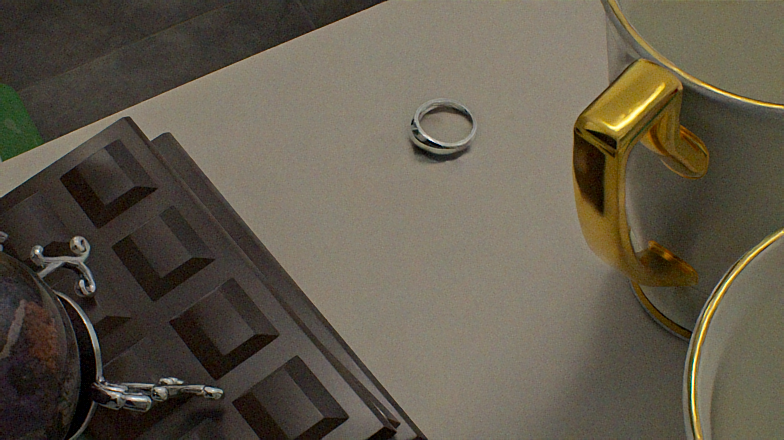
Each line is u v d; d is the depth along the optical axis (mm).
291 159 432
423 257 409
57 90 1651
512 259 406
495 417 379
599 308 395
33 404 302
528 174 422
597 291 398
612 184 271
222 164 434
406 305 401
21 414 300
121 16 1709
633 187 341
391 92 444
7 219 391
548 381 384
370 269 408
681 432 372
